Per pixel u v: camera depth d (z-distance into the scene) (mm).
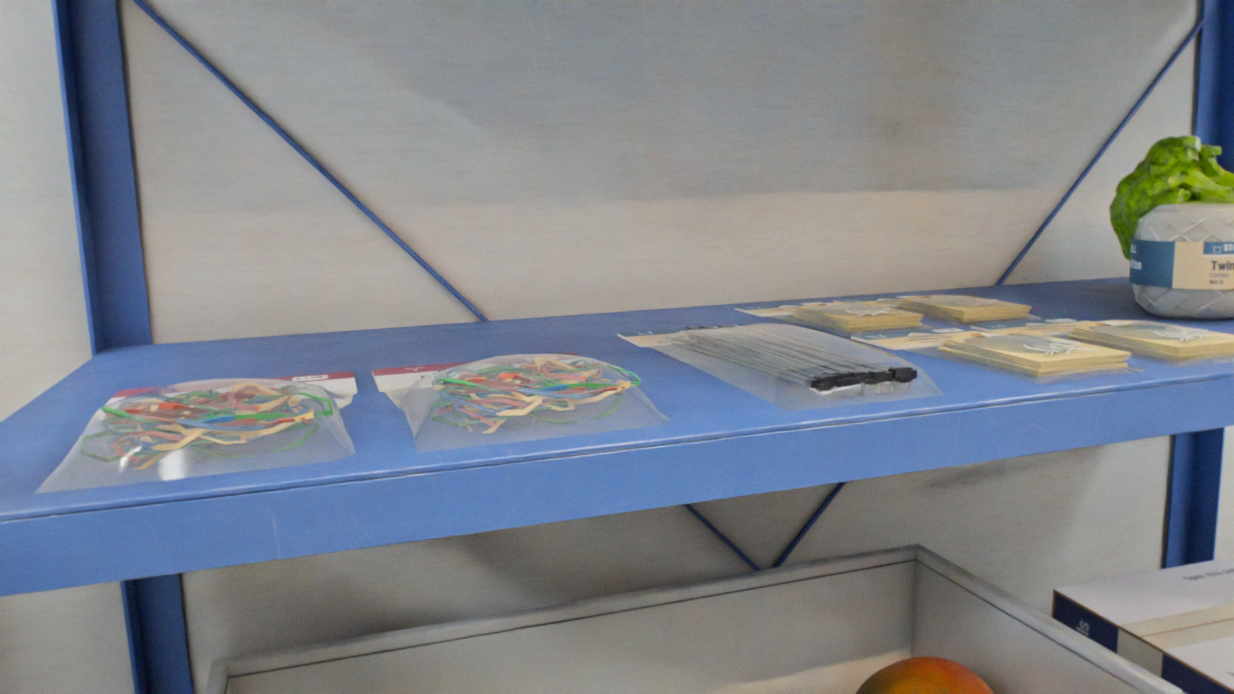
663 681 789
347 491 347
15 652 703
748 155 832
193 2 677
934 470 947
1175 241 649
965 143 902
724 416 419
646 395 468
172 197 692
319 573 767
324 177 724
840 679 844
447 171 752
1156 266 661
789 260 860
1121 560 1048
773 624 819
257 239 715
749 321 722
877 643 854
